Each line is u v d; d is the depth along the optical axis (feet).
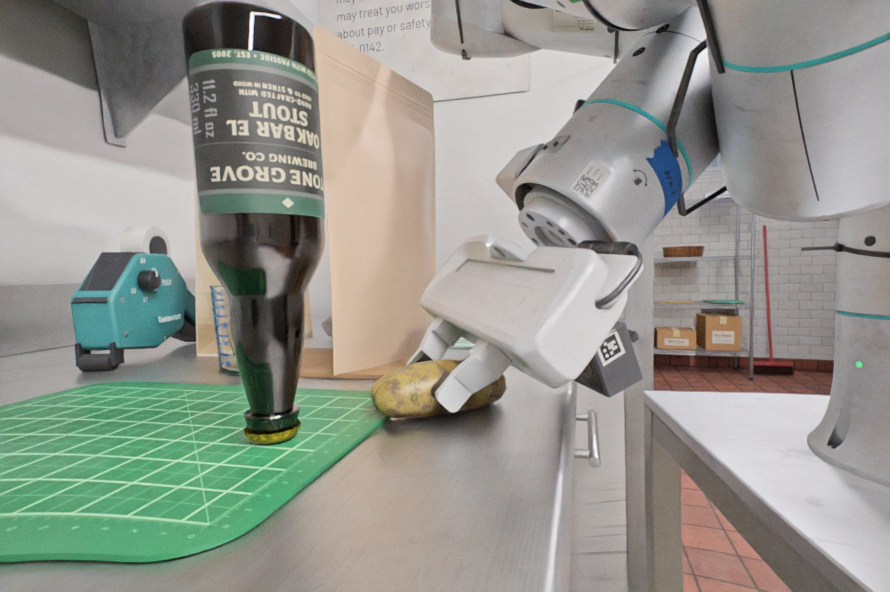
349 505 0.705
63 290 2.299
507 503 0.699
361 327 1.513
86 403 1.273
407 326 1.687
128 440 0.983
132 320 1.784
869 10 0.728
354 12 3.285
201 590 0.538
